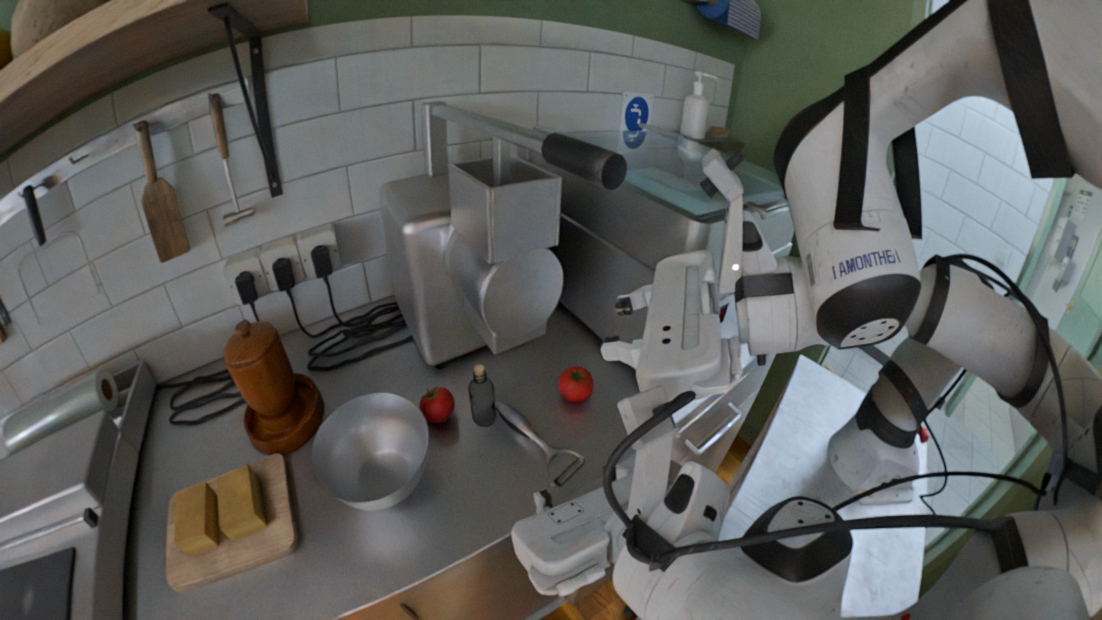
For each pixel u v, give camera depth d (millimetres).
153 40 189
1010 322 234
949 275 302
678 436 640
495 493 477
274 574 324
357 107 582
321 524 397
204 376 541
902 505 451
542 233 458
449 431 551
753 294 300
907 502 451
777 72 1057
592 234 659
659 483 276
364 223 702
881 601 331
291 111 507
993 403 1748
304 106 518
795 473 532
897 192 216
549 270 494
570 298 776
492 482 490
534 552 292
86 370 354
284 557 346
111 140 281
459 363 671
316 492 432
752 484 521
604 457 535
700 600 200
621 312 434
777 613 166
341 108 564
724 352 308
